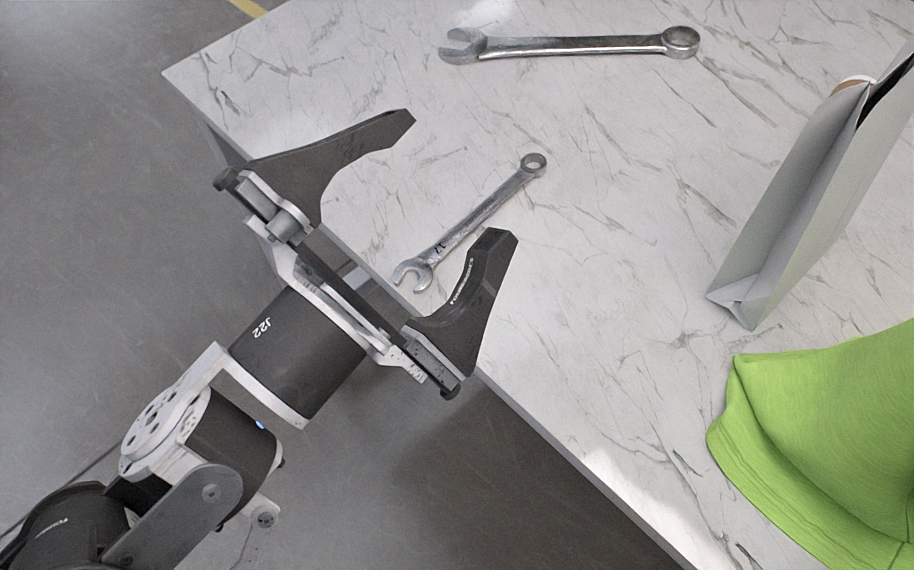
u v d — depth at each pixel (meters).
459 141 0.794
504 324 0.658
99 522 0.349
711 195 0.728
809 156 0.495
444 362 0.405
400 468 1.410
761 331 0.637
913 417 0.446
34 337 1.639
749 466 0.565
